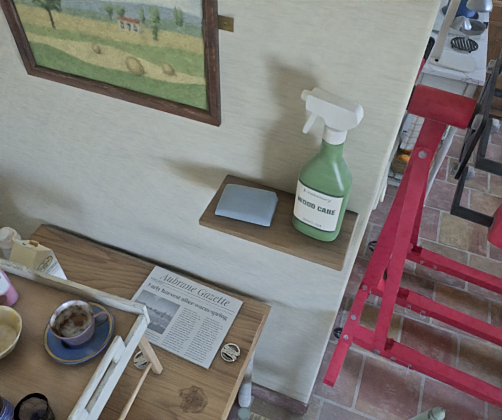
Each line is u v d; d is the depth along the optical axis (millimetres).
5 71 1019
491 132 1162
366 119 760
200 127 916
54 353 887
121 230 1324
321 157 735
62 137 1113
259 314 1249
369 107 743
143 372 1057
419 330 2062
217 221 883
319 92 681
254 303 1272
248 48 750
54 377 869
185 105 878
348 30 667
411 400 1846
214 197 927
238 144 909
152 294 1273
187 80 838
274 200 905
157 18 769
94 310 956
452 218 2542
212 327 1211
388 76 694
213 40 743
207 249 1225
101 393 841
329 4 651
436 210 2579
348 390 1865
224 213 881
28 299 982
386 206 2586
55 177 1254
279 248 850
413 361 1824
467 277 2134
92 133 1059
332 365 1803
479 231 2484
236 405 1807
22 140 1187
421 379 1907
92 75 920
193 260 1293
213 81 802
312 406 1815
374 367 1935
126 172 1116
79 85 937
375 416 1798
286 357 1505
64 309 910
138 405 1074
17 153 1241
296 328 1345
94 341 911
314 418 1784
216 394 1099
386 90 711
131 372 1127
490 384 1770
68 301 906
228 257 1214
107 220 1313
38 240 1395
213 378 1125
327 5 653
